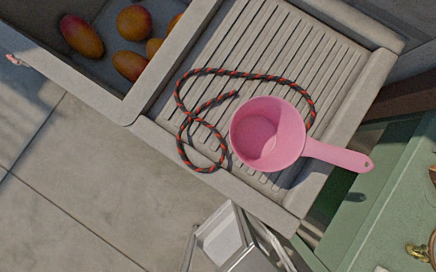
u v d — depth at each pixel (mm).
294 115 303
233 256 511
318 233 1116
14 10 470
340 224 513
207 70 400
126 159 1167
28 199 1153
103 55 661
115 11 675
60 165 1168
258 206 359
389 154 502
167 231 1127
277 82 410
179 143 361
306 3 401
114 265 1114
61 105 1201
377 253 396
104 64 658
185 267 719
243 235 558
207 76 408
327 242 517
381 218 402
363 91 376
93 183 1157
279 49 411
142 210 1139
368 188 499
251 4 426
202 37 421
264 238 972
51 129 1189
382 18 389
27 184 1167
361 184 527
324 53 409
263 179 388
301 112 400
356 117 371
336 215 543
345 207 531
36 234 1134
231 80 412
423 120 439
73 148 1177
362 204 487
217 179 364
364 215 464
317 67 407
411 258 395
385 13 377
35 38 543
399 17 369
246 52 414
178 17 557
